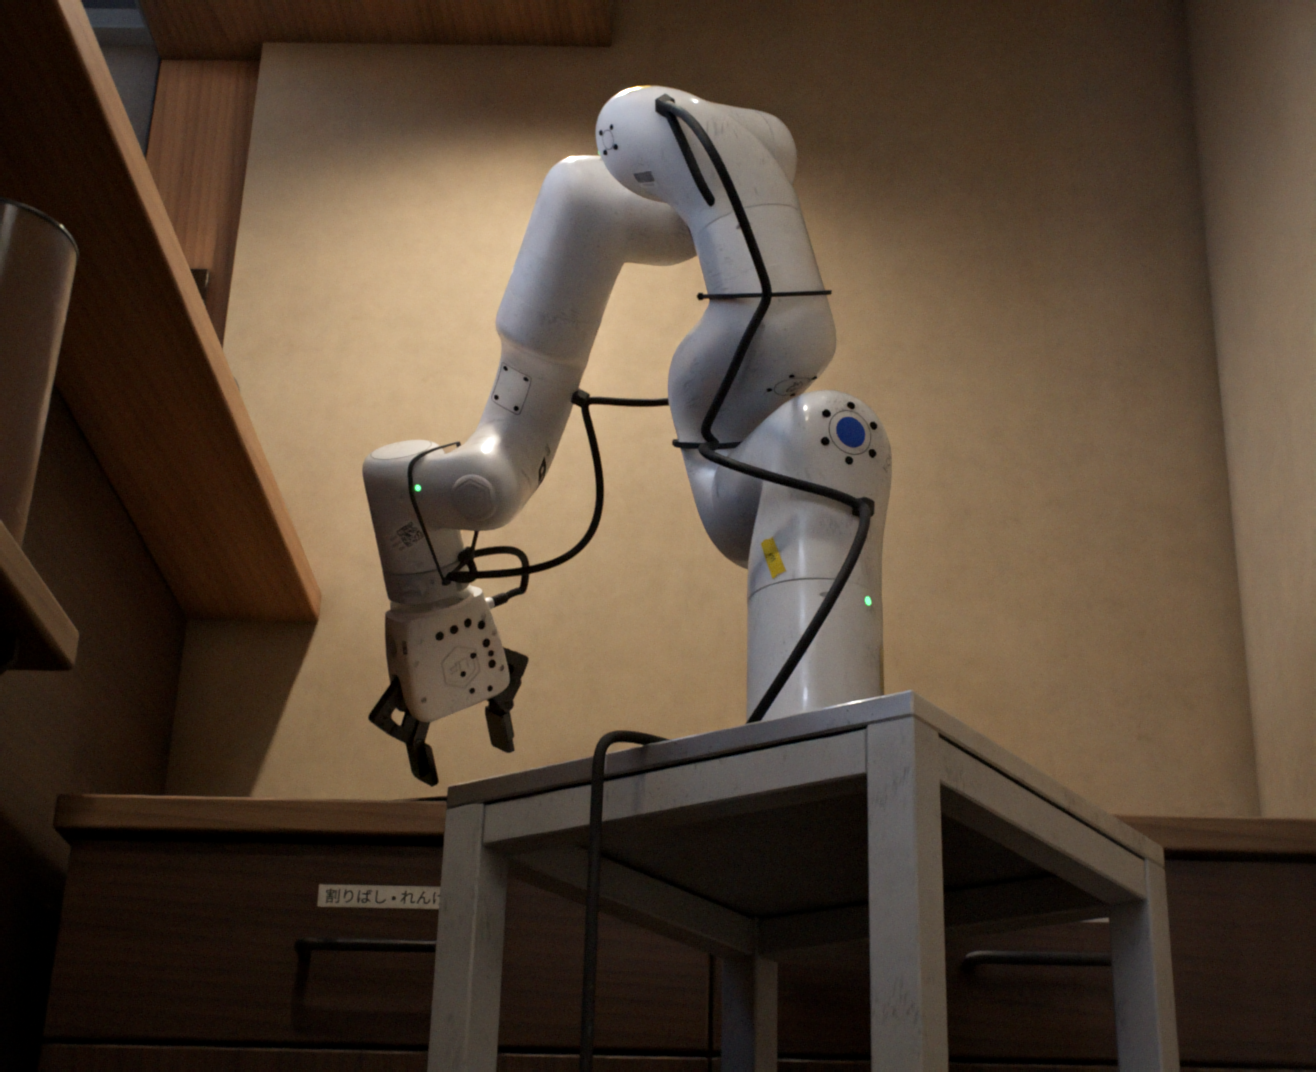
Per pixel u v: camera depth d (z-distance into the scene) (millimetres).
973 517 2319
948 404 2379
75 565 1879
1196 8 2537
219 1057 1663
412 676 1895
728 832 1432
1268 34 2196
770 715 1443
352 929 1705
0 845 1695
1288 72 2115
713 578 2291
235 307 2441
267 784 2198
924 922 1175
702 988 1682
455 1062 1316
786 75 2573
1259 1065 1662
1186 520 2315
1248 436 2252
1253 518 2225
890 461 1539
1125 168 2511
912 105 2552
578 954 1695
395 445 1887
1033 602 2276
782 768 1260
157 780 2167
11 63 1412
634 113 1623
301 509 2331
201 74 2625
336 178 2515
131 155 1527
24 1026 1761
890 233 2475
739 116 1692
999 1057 1659
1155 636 2258
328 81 2575
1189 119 2540
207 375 1789
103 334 1731
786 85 2566
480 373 2401
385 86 2571
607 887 1477
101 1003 1682
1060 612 2271
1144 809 2177
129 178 1530
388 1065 1659
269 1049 1666
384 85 2572
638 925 1541
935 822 1213
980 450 2354
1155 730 2213
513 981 1686
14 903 1731
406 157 2527
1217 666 2243
